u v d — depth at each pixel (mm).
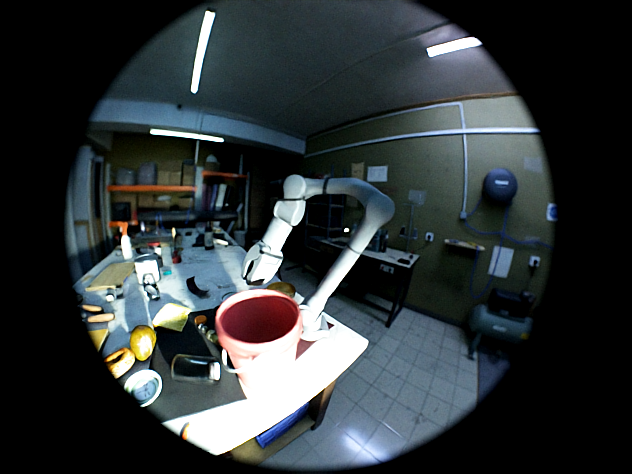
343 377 886
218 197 3233
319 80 1392
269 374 228
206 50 821
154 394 146
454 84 940
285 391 252
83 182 981
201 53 813
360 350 394
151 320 348
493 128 875
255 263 407
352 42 834
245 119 2230
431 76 969
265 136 2534
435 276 1490
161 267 718
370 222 342
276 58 1063
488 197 973
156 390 156
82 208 1015
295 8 557
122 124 1093
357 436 451
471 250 1193
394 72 1081
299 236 3410
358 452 360
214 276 757
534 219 688
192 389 200
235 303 319
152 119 1319
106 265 536
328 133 2643
